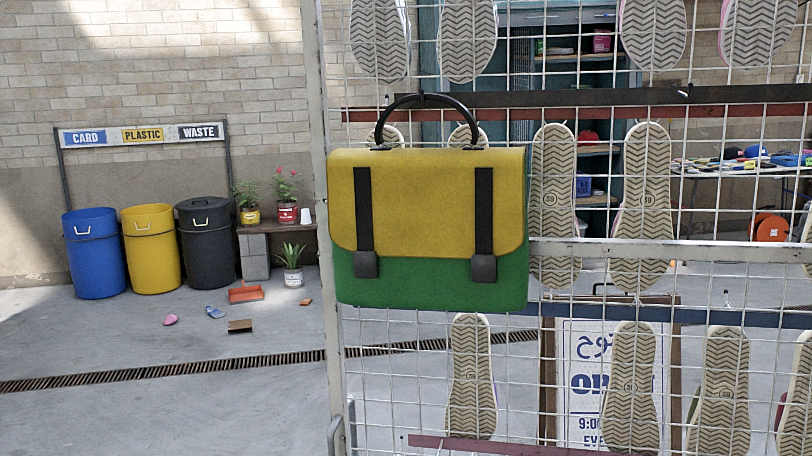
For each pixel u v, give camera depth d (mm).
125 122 5266
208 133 5341
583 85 5237
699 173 5183
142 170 5376
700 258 991
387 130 1090
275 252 5694
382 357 4068
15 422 3541
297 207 5620
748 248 974
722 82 5839
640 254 1008
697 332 4242
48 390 3850
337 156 981
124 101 5226
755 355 3930
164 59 5186
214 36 5192
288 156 5501
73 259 5089
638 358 1104
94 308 5005
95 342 4437
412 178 958
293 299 5019
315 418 3451
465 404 1191
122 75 5176
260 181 5523
